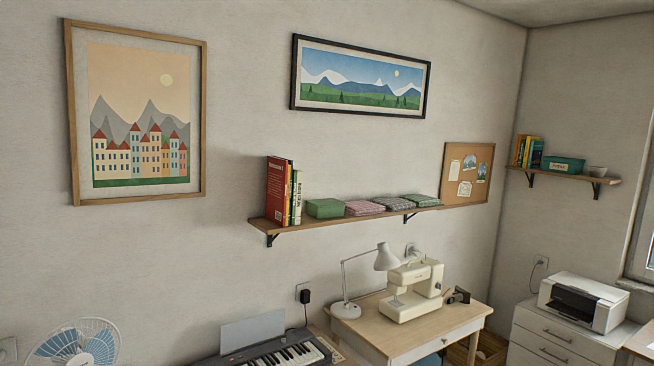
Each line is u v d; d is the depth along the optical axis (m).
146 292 1.490
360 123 1.985
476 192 2.734
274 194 1.634
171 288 1.547
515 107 2.860
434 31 2.190
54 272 1.296
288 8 1.629
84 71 1.237
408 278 1.915
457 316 2.030
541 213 2.760
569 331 2.200
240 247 1.700
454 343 2.717
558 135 2.640
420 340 1.786
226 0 1.470
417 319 1.974
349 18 1.825
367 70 1.936
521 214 2.880
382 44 1.976
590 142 2.483
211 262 1.630
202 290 1.629
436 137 2.373
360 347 1.855
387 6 1.950
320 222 1.693
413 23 2.080
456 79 2.387
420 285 2.081
